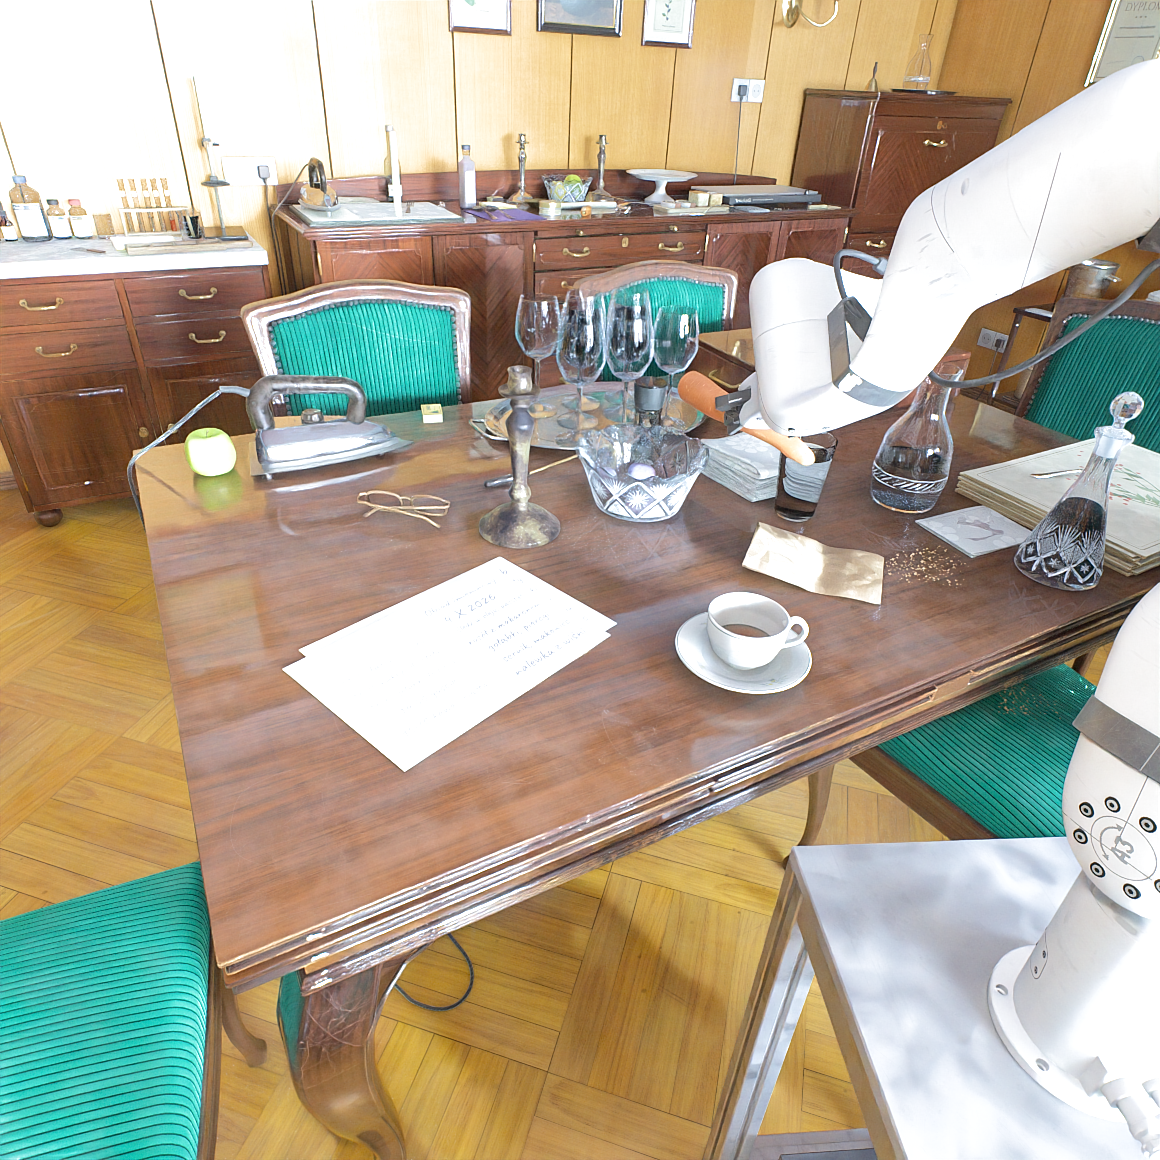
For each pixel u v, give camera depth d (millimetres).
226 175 2647
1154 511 1178
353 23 2616
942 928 660
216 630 894
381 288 1548
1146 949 482
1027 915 674
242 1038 1159
